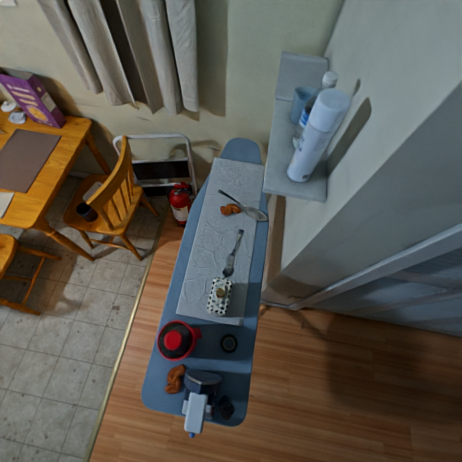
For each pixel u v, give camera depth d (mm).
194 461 1410
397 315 1514
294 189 656
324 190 658
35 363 1587
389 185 453
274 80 1108
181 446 1436
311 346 1681
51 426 1455
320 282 1085
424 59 352
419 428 1509
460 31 293
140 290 1798
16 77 1277
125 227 1520
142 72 1094
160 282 1831
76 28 1002
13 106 1421
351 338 1711
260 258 1023
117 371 1582
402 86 394
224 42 1005
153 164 1525
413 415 1536
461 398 1581
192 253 1018
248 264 1008
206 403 626
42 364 1586
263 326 1726
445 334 1742
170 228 2016
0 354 1602
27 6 1017
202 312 922
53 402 1504
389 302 1274
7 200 1238
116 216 1548
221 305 797
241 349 878
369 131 478
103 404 1505
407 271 858
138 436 1449
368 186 466
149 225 2021
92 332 1674
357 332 1728
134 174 1614
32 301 1745
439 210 492
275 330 1717
